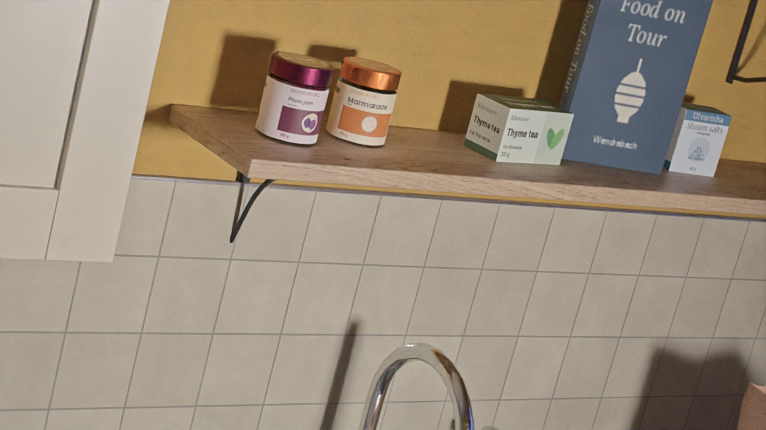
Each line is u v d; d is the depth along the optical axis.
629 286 2.459
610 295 2.443
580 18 2.236
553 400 2.455
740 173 2.405
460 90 2.166
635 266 2.451
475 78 2.173
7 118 1.488
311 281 2.131
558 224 2.335
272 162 1.798
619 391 2.528
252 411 2.152
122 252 1.961
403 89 2.115
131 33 1.516
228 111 1.969
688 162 2.299
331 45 2.032
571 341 2.432
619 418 2.549
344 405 2.235
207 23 1.927
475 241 2.261
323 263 2.131
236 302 2.077
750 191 2.296
